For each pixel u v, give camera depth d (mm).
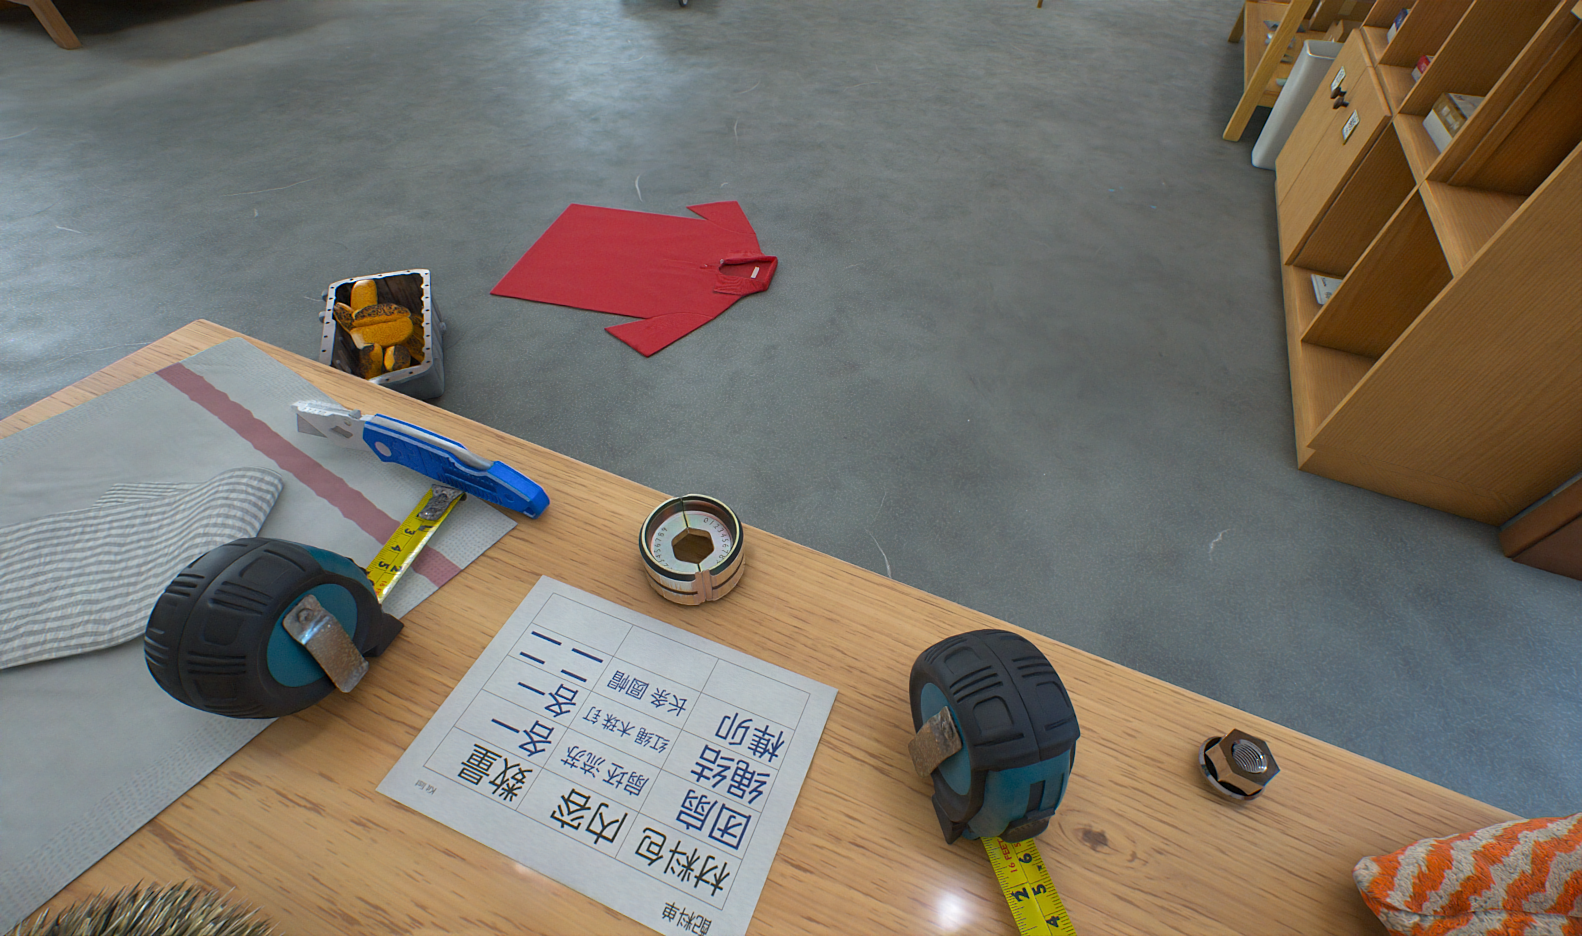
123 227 1887
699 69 2937
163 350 402
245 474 316
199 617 213
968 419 1517
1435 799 262
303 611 232
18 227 1857
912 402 1547
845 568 320
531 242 1935
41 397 1437
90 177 2057
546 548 320
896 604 309
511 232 1968
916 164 2388
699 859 236
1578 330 1102
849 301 1803
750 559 321
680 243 1953
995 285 1888
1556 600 1262
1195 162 2509
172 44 2811
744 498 1338
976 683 211
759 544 327
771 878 234
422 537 312
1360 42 1975
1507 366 1173
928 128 2610
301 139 2309
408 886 227
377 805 243
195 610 214
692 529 314
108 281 1718
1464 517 1389
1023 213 2180
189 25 2970
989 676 211
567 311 1722
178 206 1977
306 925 219
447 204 2061
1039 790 209
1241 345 1754
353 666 260
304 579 231
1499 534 1355
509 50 2993
